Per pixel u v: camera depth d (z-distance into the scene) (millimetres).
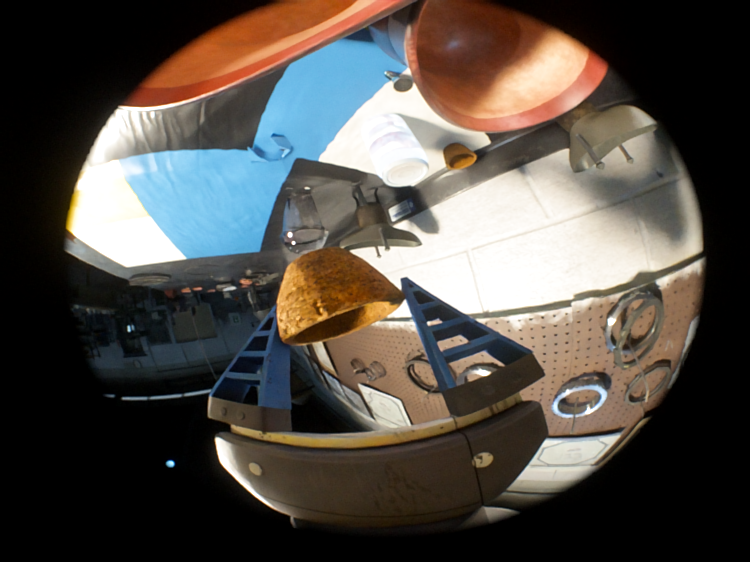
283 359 68
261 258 730
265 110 121
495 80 72
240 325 4130
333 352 997
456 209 403
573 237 226
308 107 142
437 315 82
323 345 1098
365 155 277
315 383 1827
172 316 1975
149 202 132
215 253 483
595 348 165
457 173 369
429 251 476
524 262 309
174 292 710
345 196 416
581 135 82
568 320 221
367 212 360
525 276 309
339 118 177
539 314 266
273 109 125
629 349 92
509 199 310
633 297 107
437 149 291
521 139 241
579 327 201
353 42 58
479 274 387
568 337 215
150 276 344
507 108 84
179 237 286
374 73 109
